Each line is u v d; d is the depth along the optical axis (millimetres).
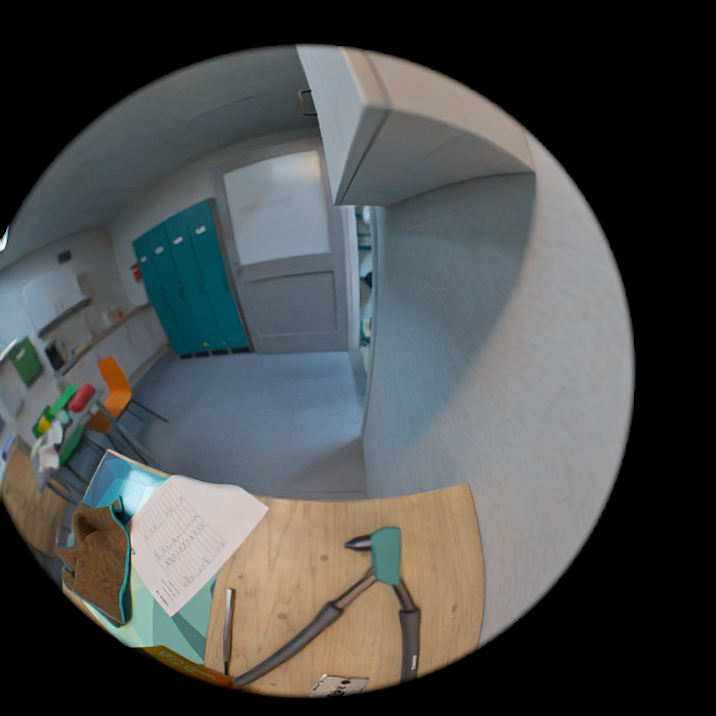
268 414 1461
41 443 366
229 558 129
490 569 55
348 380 1647
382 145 68
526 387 89
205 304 1854
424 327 295
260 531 156
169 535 140
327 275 1538
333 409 1417
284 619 73
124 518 142
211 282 1694
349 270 1505
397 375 470
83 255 1173
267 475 1059
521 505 64
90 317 1451
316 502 179
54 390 1000
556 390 56
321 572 116
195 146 803
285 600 92
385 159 92
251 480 1037
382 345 609
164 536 137
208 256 1519
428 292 260
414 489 316
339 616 66
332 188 274
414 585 83
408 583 87
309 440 1232
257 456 1174
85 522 86
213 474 1077
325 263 1460
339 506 172
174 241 1391
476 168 53
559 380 53
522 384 94
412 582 87
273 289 1693
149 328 2351
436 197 151
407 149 66
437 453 247
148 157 602
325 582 107
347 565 119
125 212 1344
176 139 558
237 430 1365
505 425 113
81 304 1378
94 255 1375
